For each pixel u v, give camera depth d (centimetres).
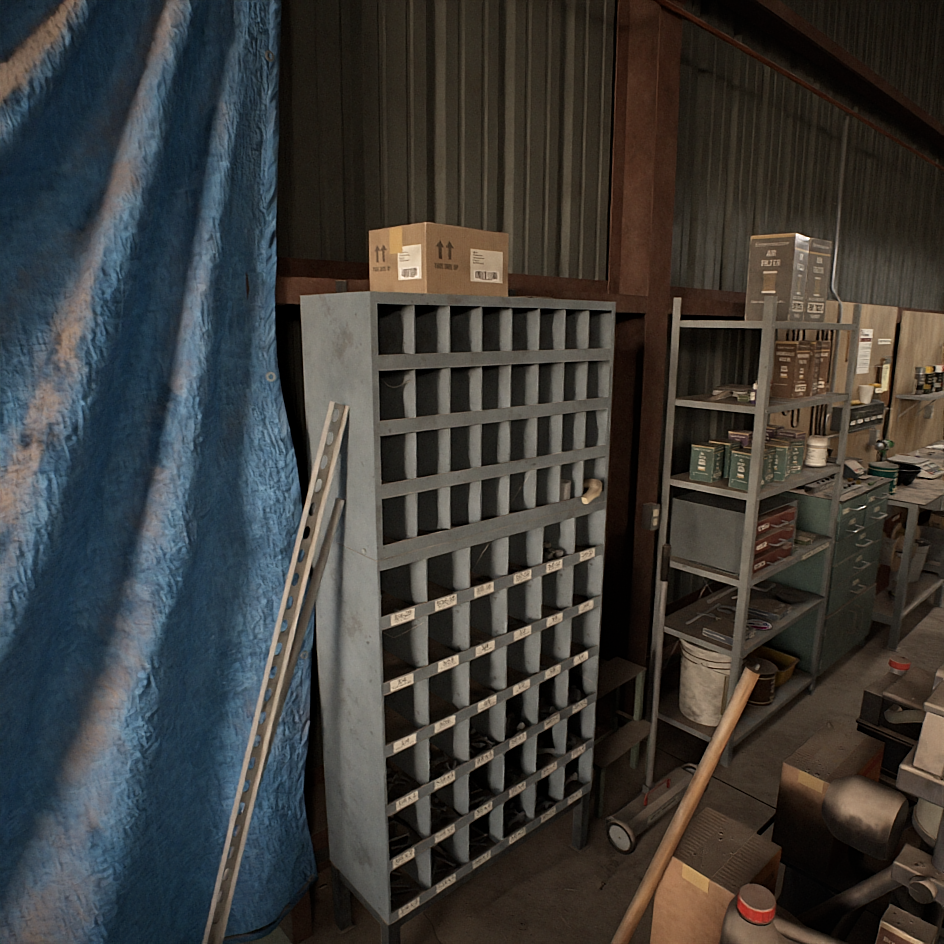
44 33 117.7
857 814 92.2
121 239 130.5
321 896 219.3
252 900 182.6
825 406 379.9
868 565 372.0
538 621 201.2
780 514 285.3
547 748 222.3
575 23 242.9
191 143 146.3
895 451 497.5
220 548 166.1
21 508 125.1
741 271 348.6
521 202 239.7
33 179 128.5
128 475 149.6
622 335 284.7
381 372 167.2
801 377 287.9
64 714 147.9
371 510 157.0
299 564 157.7
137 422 149.3
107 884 147.4
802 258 284.2
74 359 127.8
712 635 289.6
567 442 207.4
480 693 200.2
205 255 145.8
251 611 173.4
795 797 122.8
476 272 167.8
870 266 466.7
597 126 259.3
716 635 288.0
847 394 309.6
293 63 177.6
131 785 148.6
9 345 127.9
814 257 292.3
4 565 124.0
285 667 157.6
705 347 336.5
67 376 127.4
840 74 382.0
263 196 156.5
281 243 184.0
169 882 167.7
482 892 222.0
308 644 185.3
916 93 479.9
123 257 131.1
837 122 398.4
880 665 372.7
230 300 157.4
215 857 179.5
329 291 174.1
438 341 165.4
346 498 164.8
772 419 349.6
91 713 149.2
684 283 315.4
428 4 205.0
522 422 191.5
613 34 257.1
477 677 206.1
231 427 162.4
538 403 200.0
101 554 149.0
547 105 241.0
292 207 184.9
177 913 172.5
